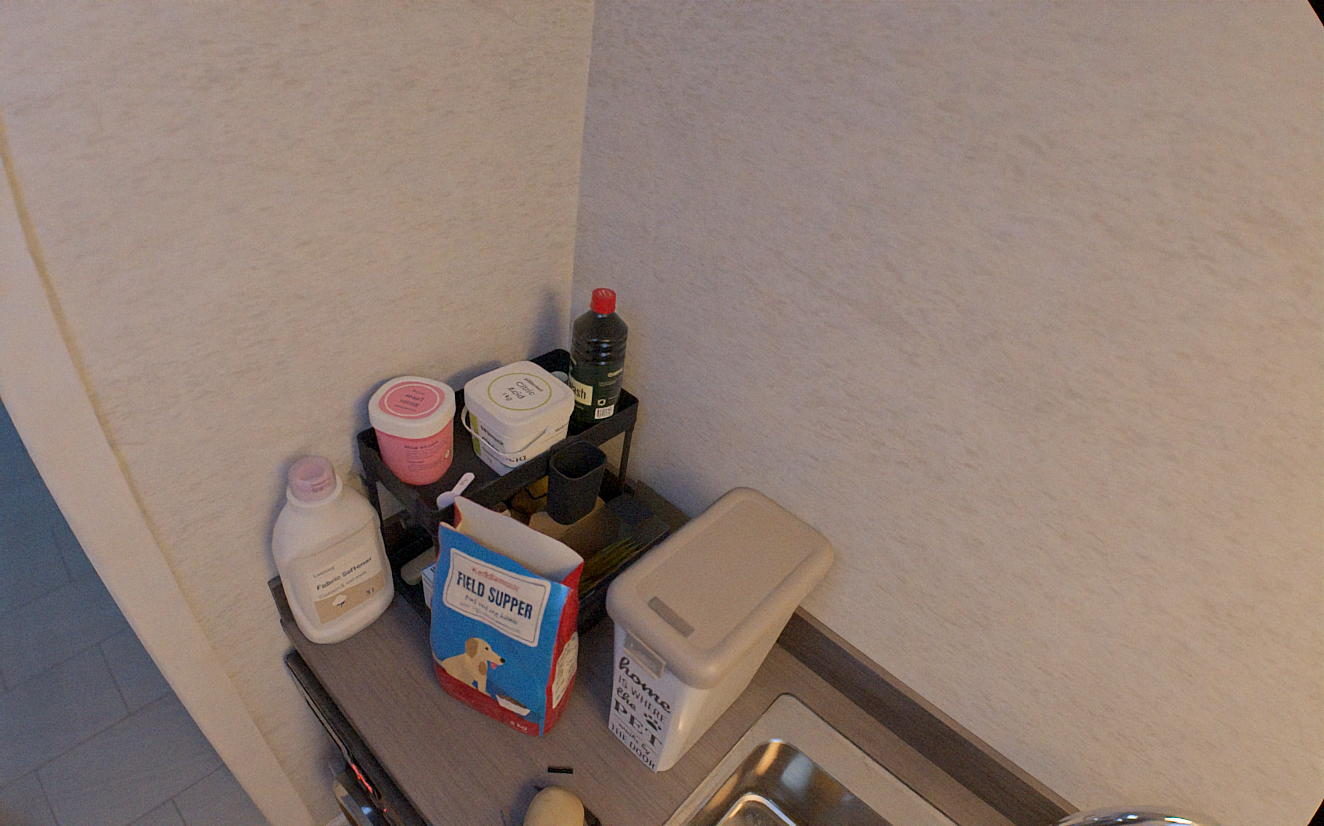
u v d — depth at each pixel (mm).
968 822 925
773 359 928
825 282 825
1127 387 633
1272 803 648
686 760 960
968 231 684
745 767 1012
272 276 758
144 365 692
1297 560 569
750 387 977
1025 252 653
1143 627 708
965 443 781
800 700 1057
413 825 893
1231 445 582
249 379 802
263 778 1187
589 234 1084
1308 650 582
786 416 953
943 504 834
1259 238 507
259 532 930
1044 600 785
